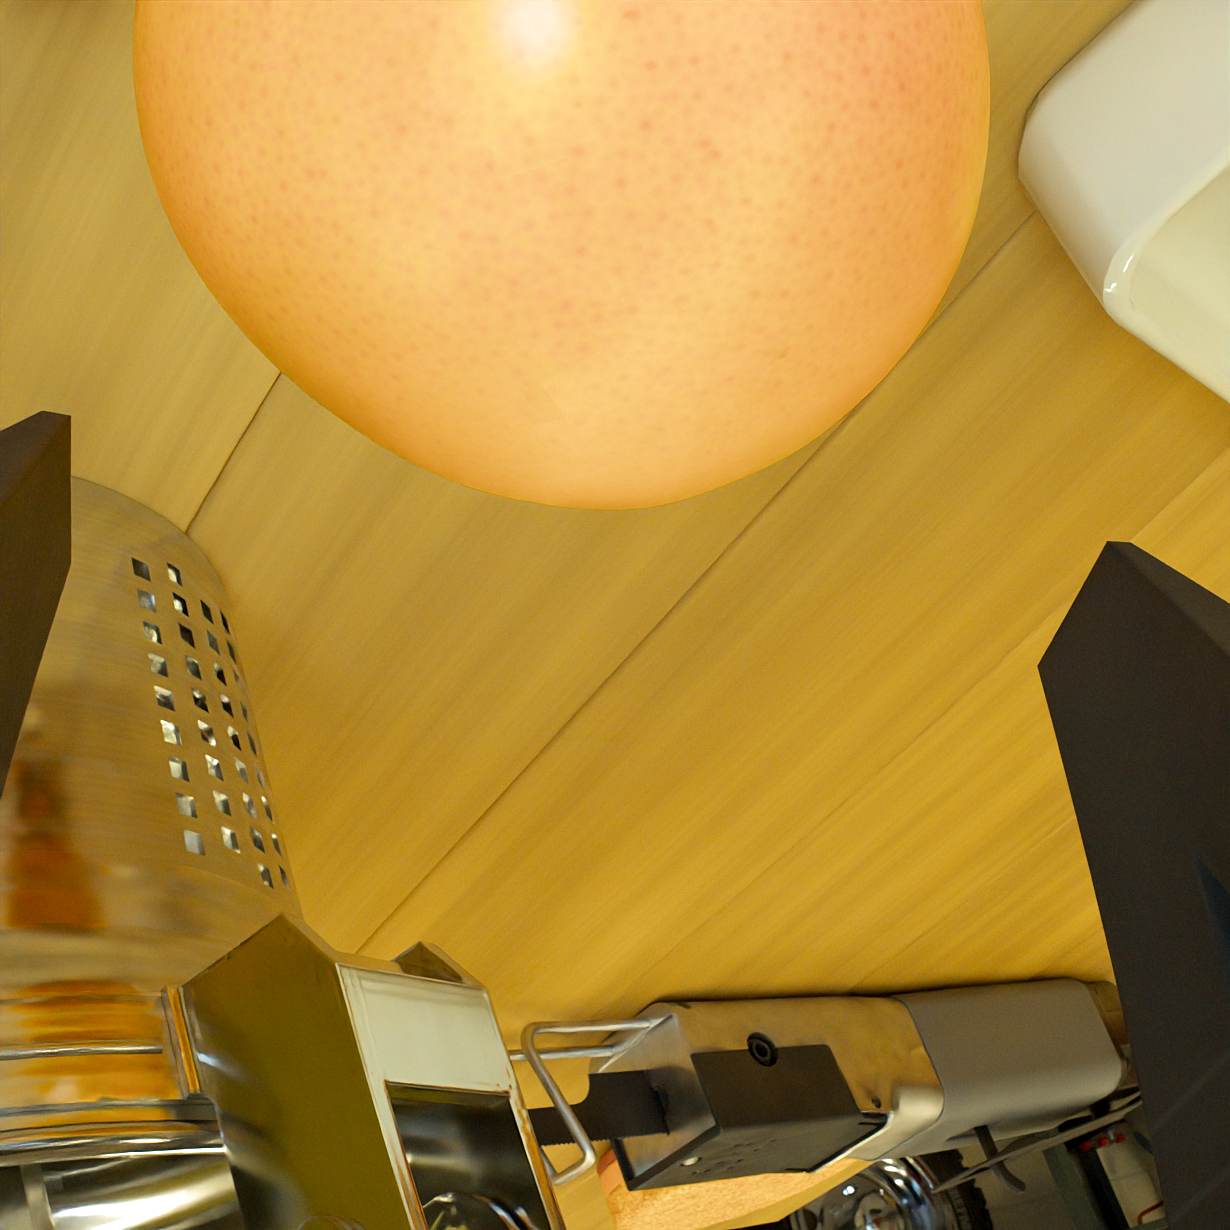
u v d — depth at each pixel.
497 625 0.243
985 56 0.112
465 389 0.106
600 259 0.098
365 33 0.094
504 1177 0.139
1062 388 0.240
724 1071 0.378
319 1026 0.134
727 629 0.264
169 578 0.194
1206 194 0.208
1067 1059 0.457
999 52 0.181
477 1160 0.142
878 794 0.334
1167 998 0.078
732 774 0.306
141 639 0.182
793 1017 0.404
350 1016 0.132
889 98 0.101
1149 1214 3.933
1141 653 0.083
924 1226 3.249
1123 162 0.173
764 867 0.345
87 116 0.150
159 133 0.108
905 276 0.111
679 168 0.096
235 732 0.192
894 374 0.225
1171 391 0.249
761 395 0.111
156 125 0.108
